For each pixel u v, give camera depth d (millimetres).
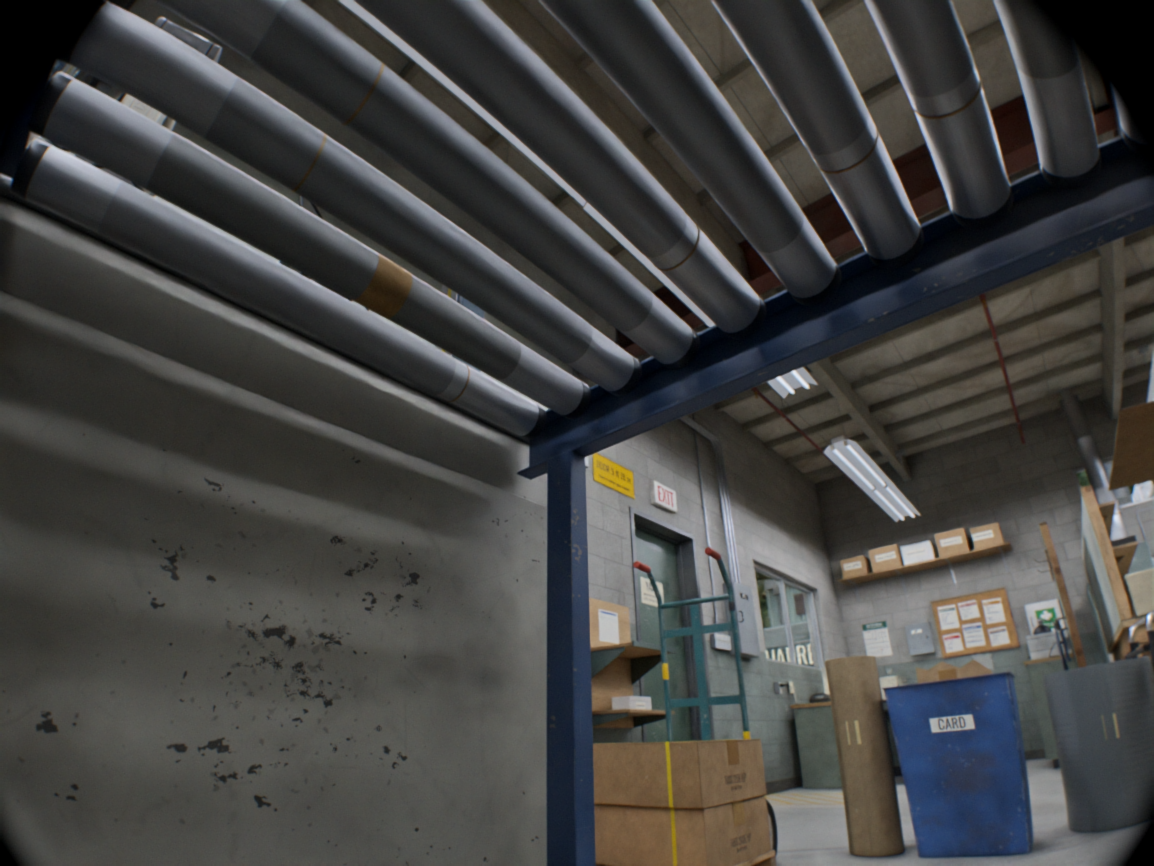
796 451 7275
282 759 464
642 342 581
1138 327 4883
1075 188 393
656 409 665
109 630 397
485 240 3290
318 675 510
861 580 7230
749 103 3210
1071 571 5774
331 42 324
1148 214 360
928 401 6199
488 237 3320
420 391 703
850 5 2587
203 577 460
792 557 6653
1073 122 340
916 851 2016
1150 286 4356
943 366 5595
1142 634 2775
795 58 324
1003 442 6636
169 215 444
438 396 713
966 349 5190
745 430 6590
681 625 4732
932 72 325
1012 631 6006
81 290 442
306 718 490
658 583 4654
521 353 626
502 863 590
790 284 512
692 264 487
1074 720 1924
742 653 4848
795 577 6546
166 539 446
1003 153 3080
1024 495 6321
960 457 6942
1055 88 320
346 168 408
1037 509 6185
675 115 362
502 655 676
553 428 781
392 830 515
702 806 1486
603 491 4173
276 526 520
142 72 313
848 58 2926
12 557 360
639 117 3308
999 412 6382
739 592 5106
